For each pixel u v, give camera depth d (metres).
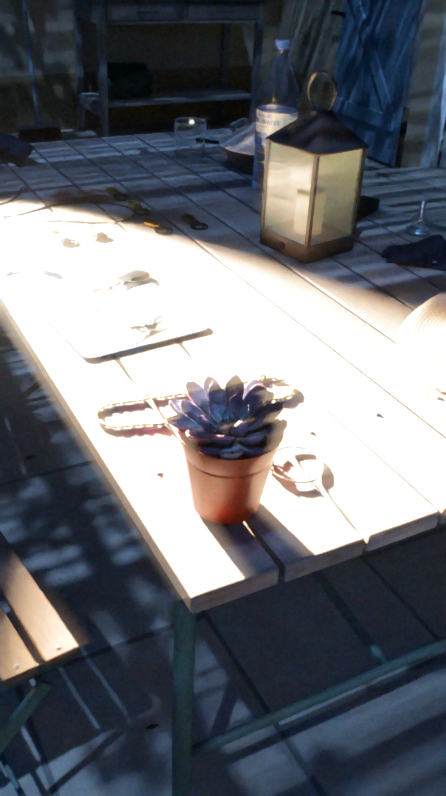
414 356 1.074
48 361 1.038
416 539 1.872
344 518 0.792
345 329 1.157
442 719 1.442
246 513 0.769
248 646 1.572
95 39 5.014
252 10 4.880
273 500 0.811
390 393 1.014
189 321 1.150
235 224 1.531
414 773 1.345
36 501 1.929
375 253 1.430
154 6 4.592
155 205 1.610
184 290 1.252
